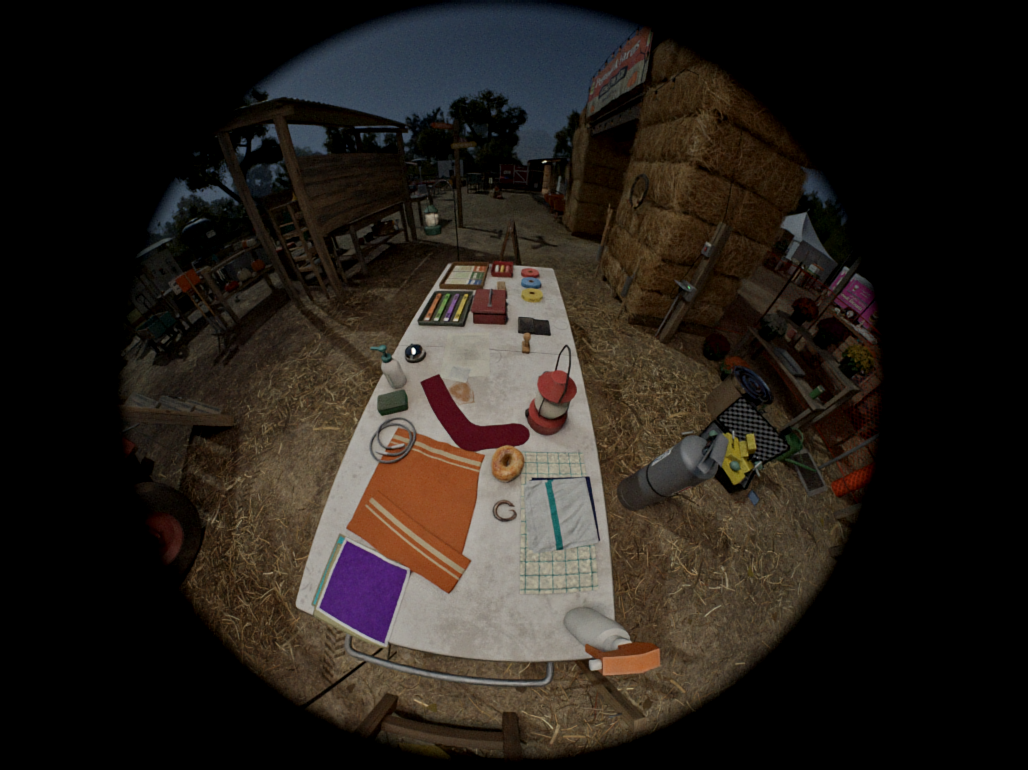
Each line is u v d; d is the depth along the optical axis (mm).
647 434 1446
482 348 880
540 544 443
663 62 868
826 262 7083
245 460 1152
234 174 1156
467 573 408
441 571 402
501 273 1299
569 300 2610
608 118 2282
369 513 474
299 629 608
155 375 1619
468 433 637
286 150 1144
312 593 331
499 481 552
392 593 361
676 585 815
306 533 941
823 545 703
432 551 432
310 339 2059
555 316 1048
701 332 2280
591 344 2071
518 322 976
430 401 705
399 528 459
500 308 941
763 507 1006
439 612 349
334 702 415
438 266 3226
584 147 3345
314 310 2457
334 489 504
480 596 377
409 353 797
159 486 552
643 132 1532
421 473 556
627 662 156
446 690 544
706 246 1369
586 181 3850
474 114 23808
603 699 497
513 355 859
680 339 2229
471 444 615
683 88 844
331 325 2219
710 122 796
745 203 1144
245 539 827
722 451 580
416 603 357
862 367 754
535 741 386
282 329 2203
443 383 755
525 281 1237
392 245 4113
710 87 617
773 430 970
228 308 2141
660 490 855
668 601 768
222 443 1200
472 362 828
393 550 418
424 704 489
